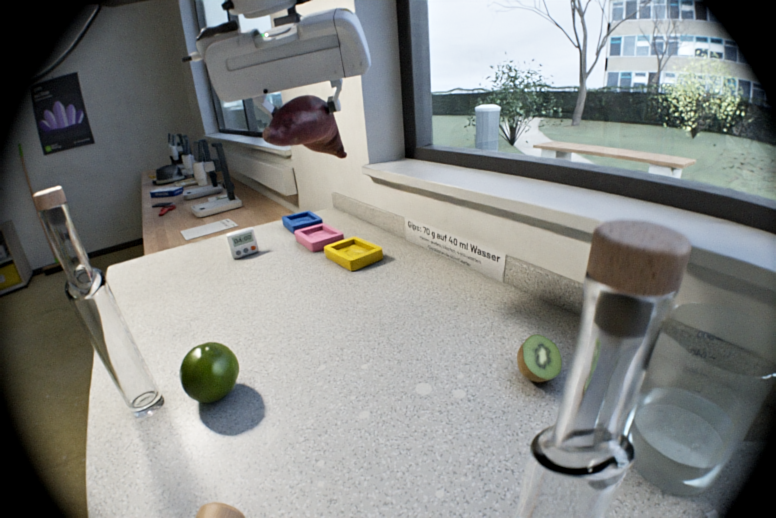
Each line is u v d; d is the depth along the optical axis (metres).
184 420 0.407
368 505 0.309
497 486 0.316
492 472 0.329
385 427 0.387
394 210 0.918
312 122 0.448
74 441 1.352
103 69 2.881
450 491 0.316
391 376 0.457
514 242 0.630
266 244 0.915
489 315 0.565
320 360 0.494
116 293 0.722
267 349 0.524
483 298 0.611
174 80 3.274
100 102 2.969
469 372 0.454
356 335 0.541
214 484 0.331
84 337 2.085
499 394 0.417
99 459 0.353
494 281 0.662
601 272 0.106
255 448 0.370
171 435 0.386
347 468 0.344
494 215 0.648
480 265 0.691
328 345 0.523
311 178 1.313
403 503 0.309
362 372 0.467
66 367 1.815
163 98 3.276
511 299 0.602
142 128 3.263
